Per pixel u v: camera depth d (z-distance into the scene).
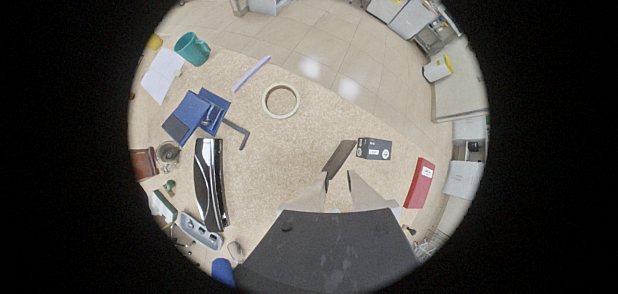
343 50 1.261
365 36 1.387
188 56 0.190
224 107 0.245
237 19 1.109
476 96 0.627
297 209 0.067
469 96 0.743
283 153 0.261
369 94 1.227
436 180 1.317
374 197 0.069
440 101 1.293
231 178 0.232
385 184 0.291
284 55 1.129
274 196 0.243
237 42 1.067
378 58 1.352
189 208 0.190
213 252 0.672
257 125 0.259
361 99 1.198
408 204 0.275
